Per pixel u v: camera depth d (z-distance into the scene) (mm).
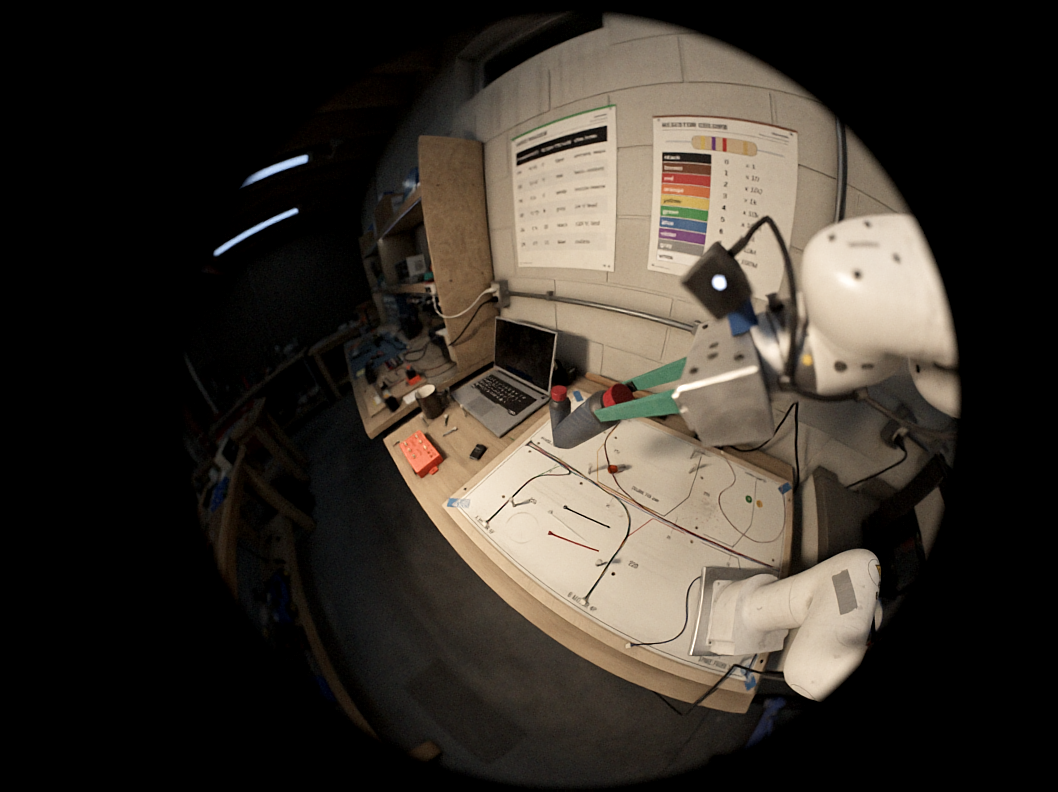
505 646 643
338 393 2142
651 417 677
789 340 85
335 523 969
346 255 1814
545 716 346
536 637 696
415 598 758
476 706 344
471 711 314
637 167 348
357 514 1079
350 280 2052
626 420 644
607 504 446
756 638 135
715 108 143
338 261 1752
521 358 760
